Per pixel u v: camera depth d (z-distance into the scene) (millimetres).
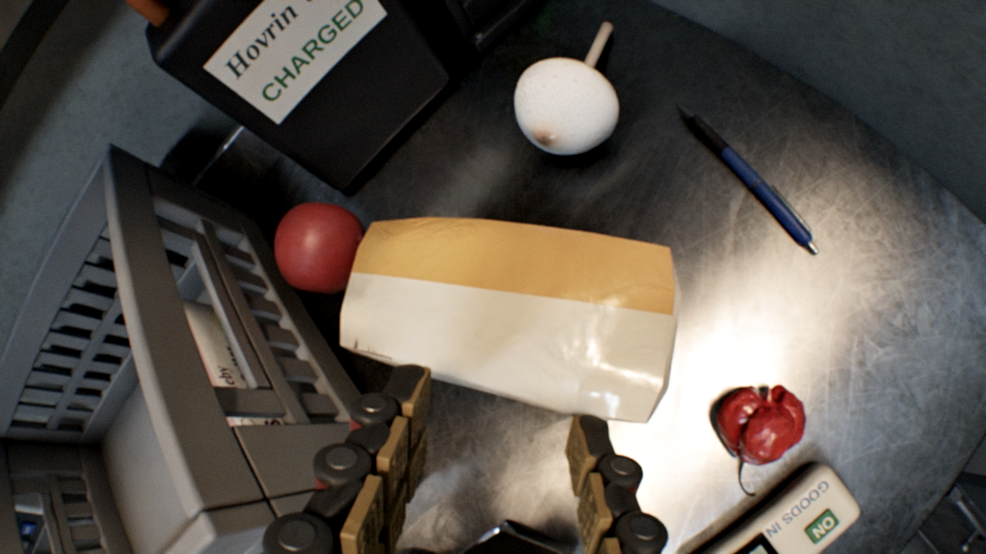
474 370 213
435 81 346
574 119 249
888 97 207
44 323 284
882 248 206
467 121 344
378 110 330
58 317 295
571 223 288
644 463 230
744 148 257
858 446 184
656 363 183
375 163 368
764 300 229
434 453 277
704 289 245
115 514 368
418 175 346
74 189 301
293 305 324
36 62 216
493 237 228
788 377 212
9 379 279
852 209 219
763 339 224
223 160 376
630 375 185
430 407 287
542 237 219
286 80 260
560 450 249
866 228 213
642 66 301
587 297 201
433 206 332
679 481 219
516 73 341
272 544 71
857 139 227
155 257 217
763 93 261
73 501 526
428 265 237
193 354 188
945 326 178
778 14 238
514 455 258
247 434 178
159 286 202
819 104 243
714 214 254
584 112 247
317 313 345
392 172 357
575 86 242
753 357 223
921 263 193
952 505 447
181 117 339
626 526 99
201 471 141
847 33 201
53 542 279
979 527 363
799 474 188
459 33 351
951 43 139
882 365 191
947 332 176
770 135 252
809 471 182
